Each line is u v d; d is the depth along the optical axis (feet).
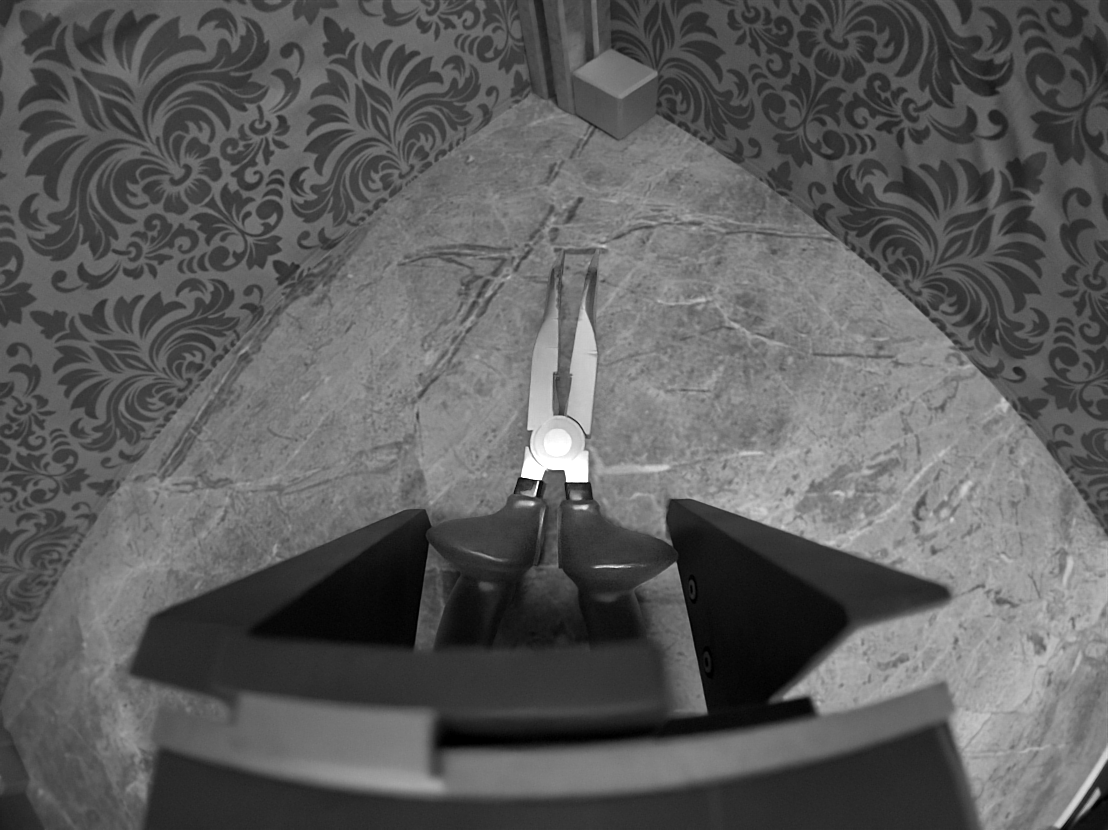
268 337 0.639
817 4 0.344
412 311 0.620
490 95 0.652
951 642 0.445
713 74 0.527
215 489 0.589
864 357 0.543
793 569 0.233
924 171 0.402
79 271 0.373
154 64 0.295
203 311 0.558
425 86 0.562
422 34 0.492
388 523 0.407
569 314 0.595
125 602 0.561
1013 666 0.421
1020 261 0.369
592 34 0.572
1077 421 0.409
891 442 0.514
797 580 0.222
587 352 0.502
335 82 0.466
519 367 0.584
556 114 0.689
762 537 0.307
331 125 0.509
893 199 0.464
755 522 0.355
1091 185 0.243
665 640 0.490
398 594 0.376
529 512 0.463
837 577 0.213
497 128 0.693
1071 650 0.406
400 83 0.531
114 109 0.294
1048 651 0.415
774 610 0.246
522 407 0.571
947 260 0.458
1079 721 0.372
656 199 0.628
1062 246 0.311
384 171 0.629
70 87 0.240
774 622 0.245
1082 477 0.441
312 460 0.583
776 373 0.550
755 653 0.269
